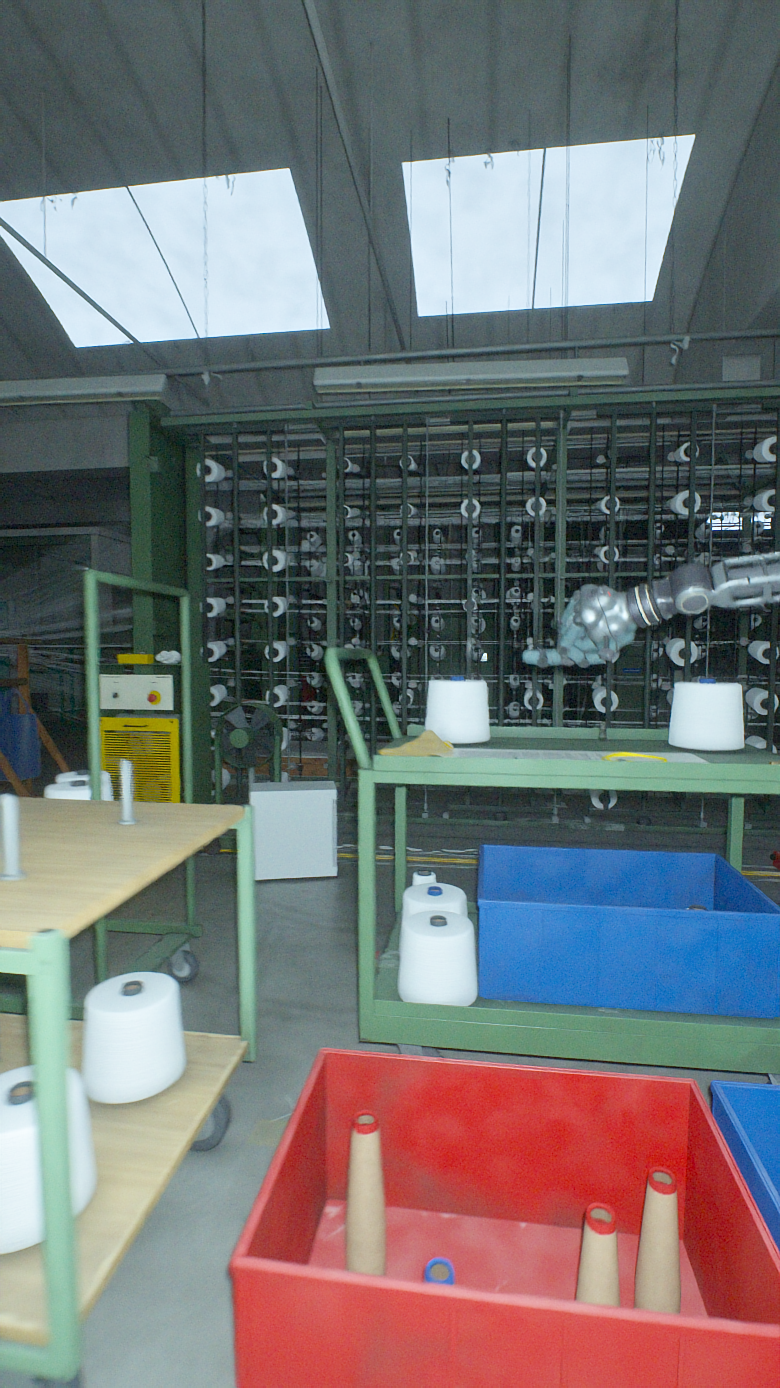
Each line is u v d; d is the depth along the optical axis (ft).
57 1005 2.220
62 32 13.914
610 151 16.216
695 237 18.085
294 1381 2.339
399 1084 3.561
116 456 25.329
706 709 4.967
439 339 21.571
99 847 3.206
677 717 5.149
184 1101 3.576
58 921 2.317
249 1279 2.338
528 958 4.435
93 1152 3.198
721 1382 2.117
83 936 7.178
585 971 4.386
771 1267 2.349
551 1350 2.193
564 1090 3.433
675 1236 2.906
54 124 15.980
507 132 15.821
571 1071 3.433
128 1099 3.511
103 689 9.996
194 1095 3.626
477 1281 3.173
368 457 24.119
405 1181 3.592
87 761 18.798
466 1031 4.262
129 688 9.934
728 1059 4.035
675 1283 2.901
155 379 11.165
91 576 4.594
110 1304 3.085
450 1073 3.516
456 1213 3.561
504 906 4.423
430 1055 4.513
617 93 14.862
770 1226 2.644
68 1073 2.280
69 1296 2.282
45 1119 2.228
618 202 17.422
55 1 13.303
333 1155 3.642
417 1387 2.272
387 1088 3.572
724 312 17.424
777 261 14.185
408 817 12.070
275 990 6.046
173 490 13.661
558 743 5.523
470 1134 3.522
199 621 14.288
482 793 14.607
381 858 9.942
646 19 13.400
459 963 4.340
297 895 8.434
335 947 6.940
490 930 4.460
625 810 11.584
